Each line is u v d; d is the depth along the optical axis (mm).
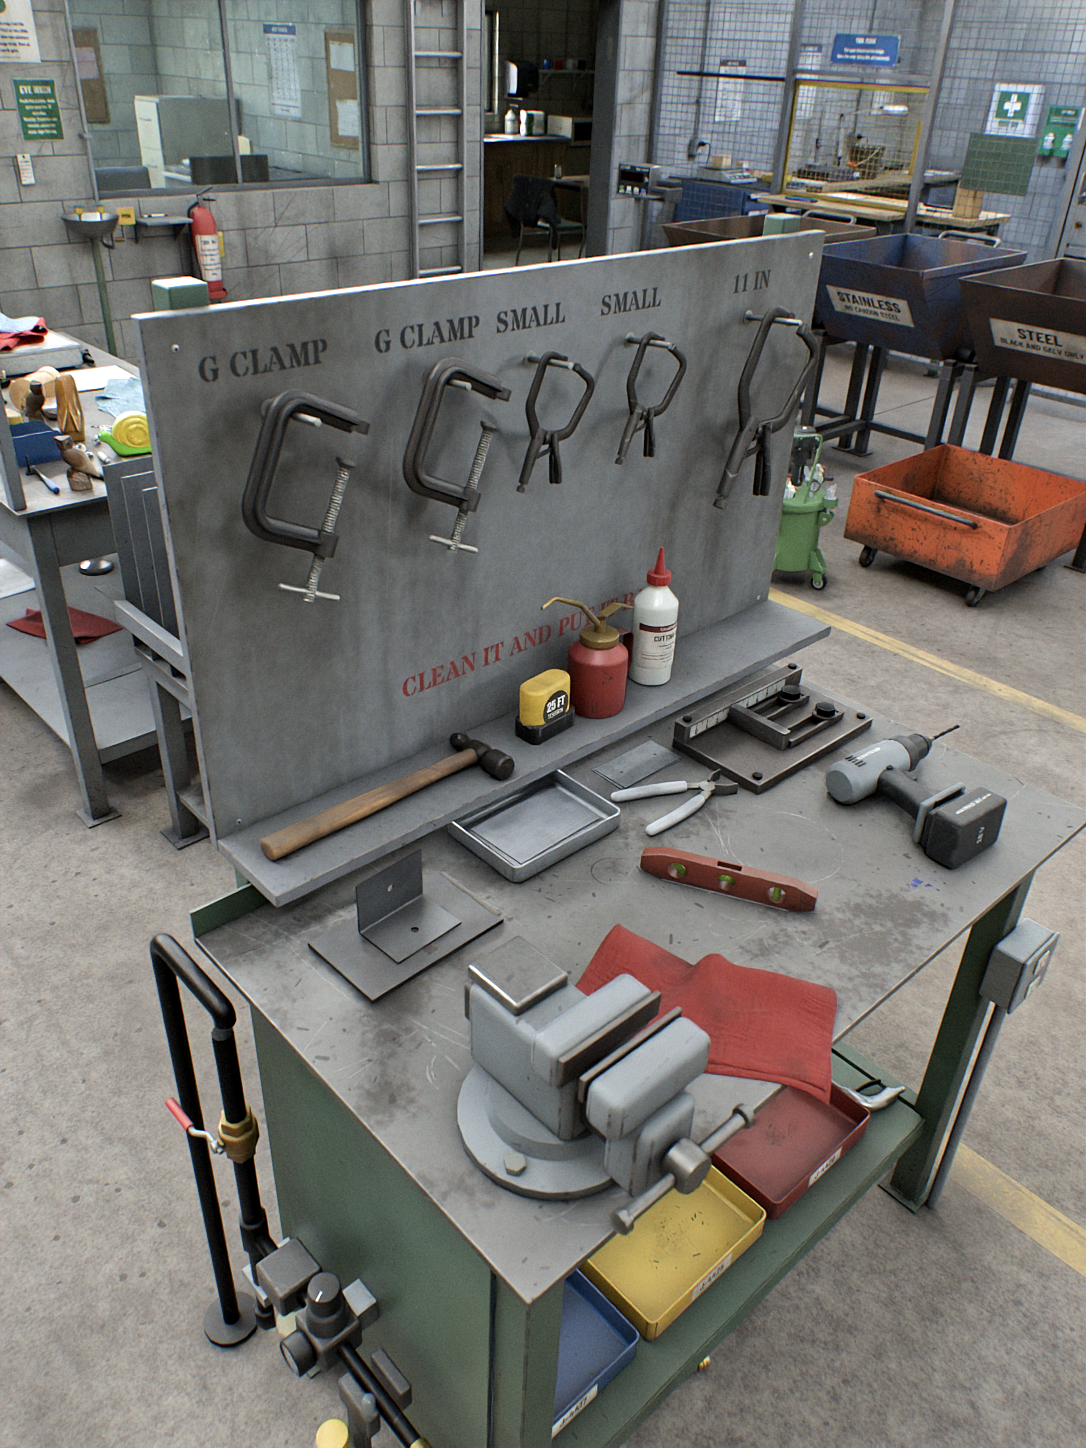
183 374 1032
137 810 3006
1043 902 2812
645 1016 1033
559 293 1302
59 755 3216
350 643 1304
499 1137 1090
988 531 4080
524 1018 1056
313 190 6545
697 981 1255
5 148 5394
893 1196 2073
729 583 1798
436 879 1445
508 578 1441
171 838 2899
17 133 5402
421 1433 1450
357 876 1454
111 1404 1719
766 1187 1829
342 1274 1474
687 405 1543
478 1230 1031
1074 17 8827
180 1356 1784
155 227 6022
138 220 5851
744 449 1575
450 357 1192
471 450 1309
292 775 1328
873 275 4575
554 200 9140
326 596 1169
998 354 4527
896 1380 1792
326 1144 1344
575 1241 1025
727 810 1608
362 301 1128
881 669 3835
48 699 3085
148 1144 2117
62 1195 2020
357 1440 1348
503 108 11604
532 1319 1093
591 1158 1075
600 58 7740
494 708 1529
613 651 1512
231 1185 2049
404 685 1393
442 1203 1054
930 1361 1819
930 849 1517
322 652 1281
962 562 4198
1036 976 1736
